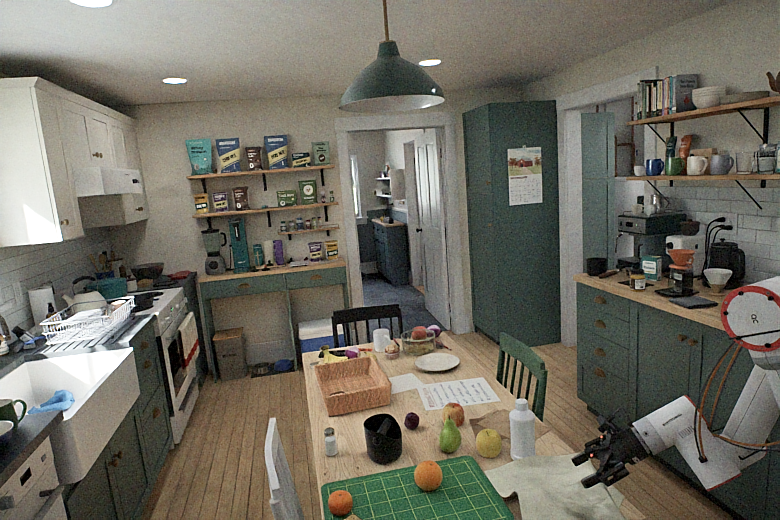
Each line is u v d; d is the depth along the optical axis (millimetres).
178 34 2237
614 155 4206
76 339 2398
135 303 2860
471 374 2014
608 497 1190
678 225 2740
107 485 1948
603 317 2730
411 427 1597
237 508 2423
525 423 1344
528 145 3981
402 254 7007
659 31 2836
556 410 3146
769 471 1807
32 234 2368
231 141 3961
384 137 7784
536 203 4076
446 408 1607
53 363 2234
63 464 1613
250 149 3946
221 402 3655
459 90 4415
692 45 2622
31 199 2344
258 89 3695
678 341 2208
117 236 3991
